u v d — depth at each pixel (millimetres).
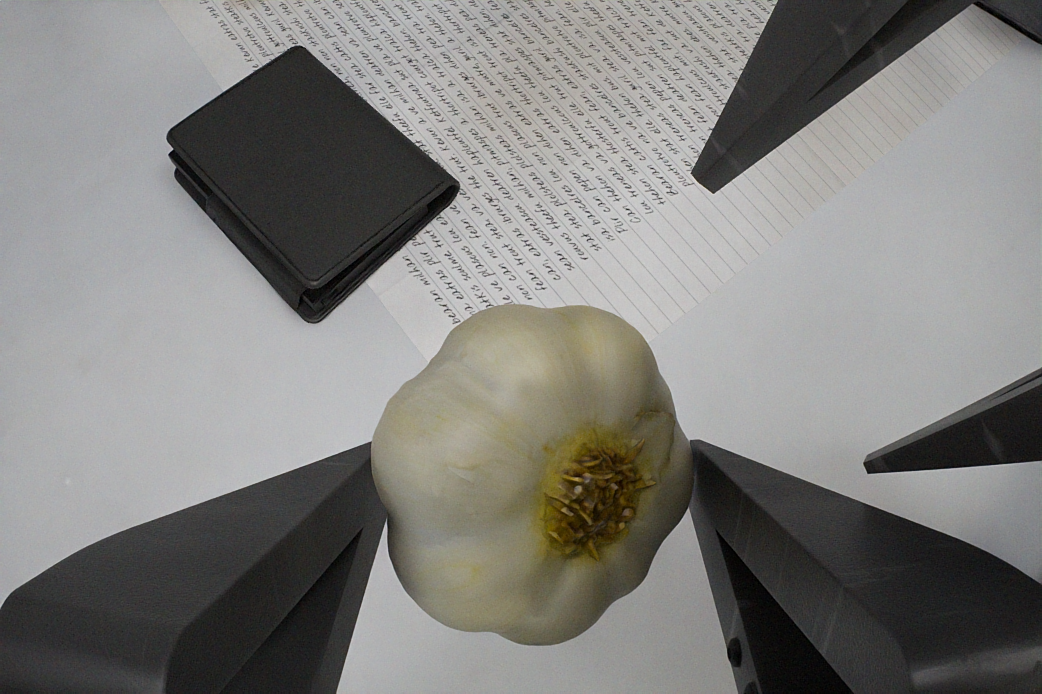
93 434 344
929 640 70
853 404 366
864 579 84
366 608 329
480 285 374
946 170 408
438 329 367
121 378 352
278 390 355
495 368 117
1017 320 384
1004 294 388
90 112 394
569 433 118
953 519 351
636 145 400
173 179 384
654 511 128
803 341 374
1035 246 398
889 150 409
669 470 129
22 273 365
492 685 322
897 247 392
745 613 116
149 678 67
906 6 113
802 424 362
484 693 321
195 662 73
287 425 351
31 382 349
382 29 415
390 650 324
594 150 398
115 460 341
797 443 359
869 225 395
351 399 356
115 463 341
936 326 380
